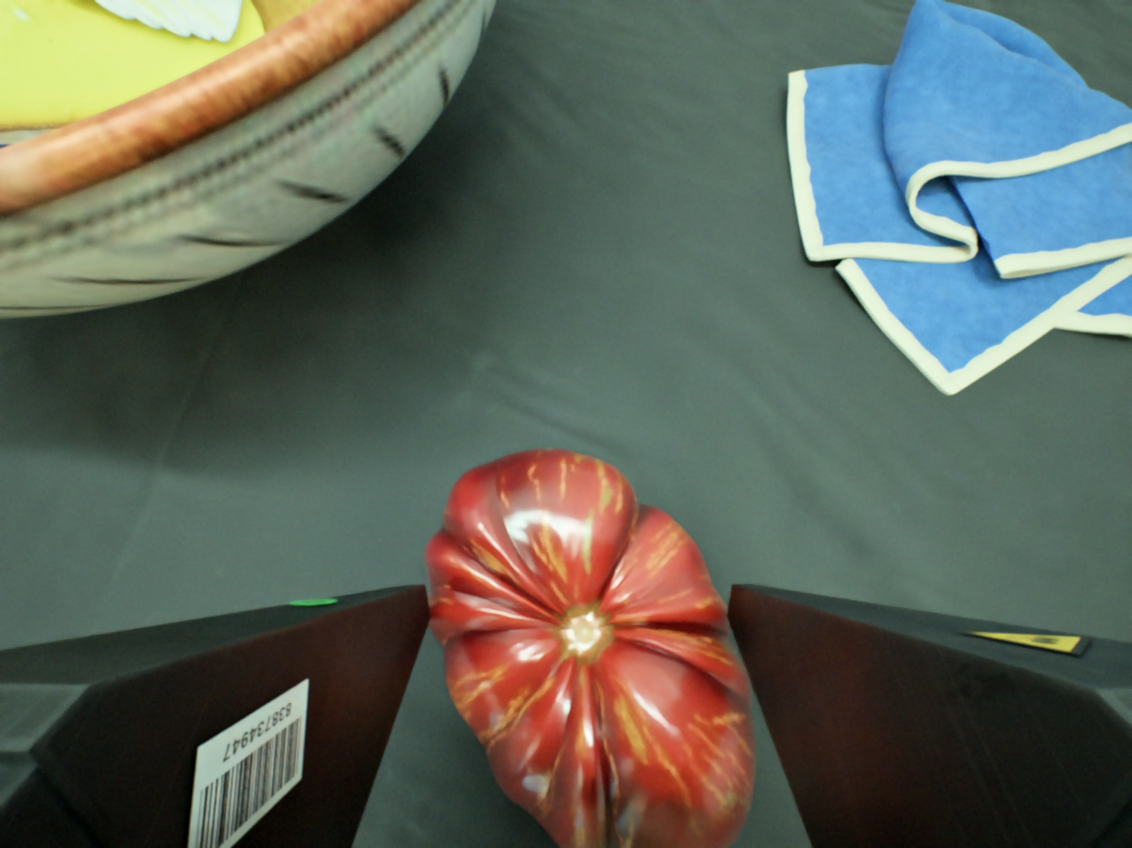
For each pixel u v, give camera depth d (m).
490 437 0.193
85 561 0.180
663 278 0.218
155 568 0.178
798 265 0.219
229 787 0.053
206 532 0.183
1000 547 0.173
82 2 0.149
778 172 0.239
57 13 0.144
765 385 0.198
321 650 0.074
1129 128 0.210
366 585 0.174
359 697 0.087
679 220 0.230
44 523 0.186
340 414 0.199
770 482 0.184
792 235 0.225
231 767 0.054
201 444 0.196
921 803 0.055
